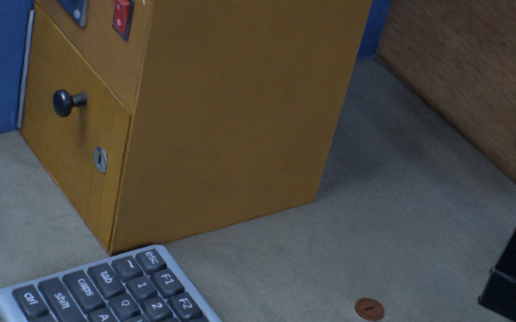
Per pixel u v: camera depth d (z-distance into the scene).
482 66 1.050
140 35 0.755
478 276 0.928
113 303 0.788
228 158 0.865
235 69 0.812
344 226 0.944
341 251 0.918
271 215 0.936
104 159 0.825
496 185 1.036
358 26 0.860
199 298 0.813
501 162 1.053
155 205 0.849
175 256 0.873
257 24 0.798
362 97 1.107
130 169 0.811
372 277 0.901
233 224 0.915
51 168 0.908
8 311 0.773
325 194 0.973
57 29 0.852
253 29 0.798
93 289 0.794
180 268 0.834
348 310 0.865
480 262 0.943
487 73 1.046
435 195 1.005
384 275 0.906
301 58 0.845
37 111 0.909
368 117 1.081
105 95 0.809
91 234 0.873
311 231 0.930
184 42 0.768
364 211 0.966
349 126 1.062
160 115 0.796
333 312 0.860
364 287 0.889
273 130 0.875
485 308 0.898
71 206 0.894
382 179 1.007
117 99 0.796
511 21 1.009
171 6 0.743
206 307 0.808
